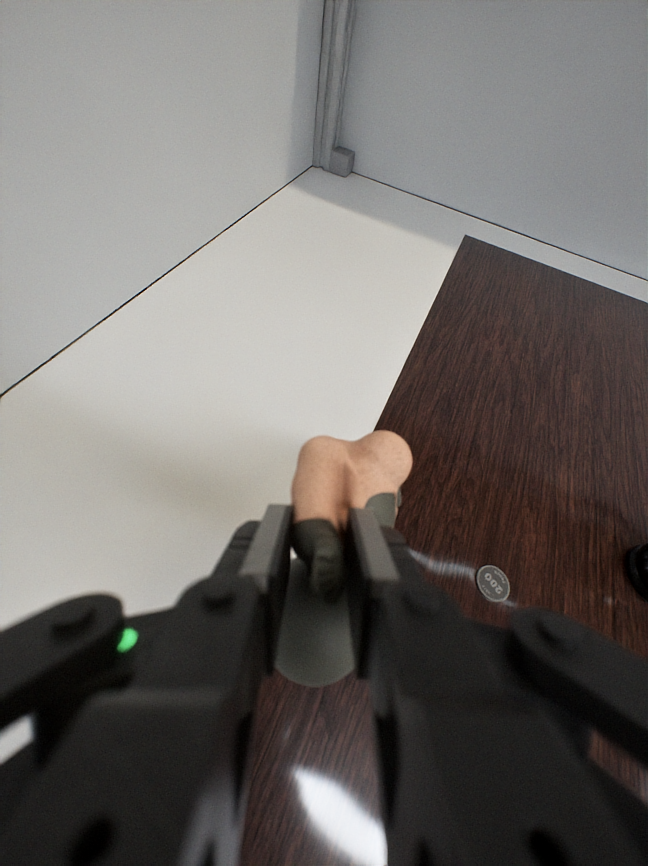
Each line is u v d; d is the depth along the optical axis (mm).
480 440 283
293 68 381
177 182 305
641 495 276
